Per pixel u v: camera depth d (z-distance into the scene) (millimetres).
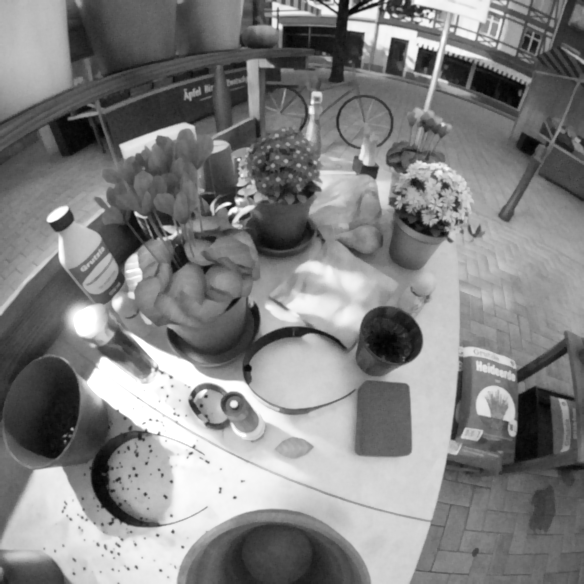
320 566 179
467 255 1823
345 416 316
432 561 671
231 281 245
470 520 764
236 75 3896
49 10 80
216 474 265
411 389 338
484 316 1460
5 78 90
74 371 245
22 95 112
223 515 235
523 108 4103
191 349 362
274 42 400
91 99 164
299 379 346
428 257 450
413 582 621
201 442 288
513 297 1572
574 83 2816
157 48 209
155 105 2764
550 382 1152
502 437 727
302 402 327
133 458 264
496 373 869
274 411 318
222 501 246
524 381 1175
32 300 296
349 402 328
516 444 950
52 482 219
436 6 1097
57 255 323
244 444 290
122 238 449
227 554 173
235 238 292
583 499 664
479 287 1620
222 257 245
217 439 292
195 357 355
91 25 148
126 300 324
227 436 295
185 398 321
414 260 456
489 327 1408
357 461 280
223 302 244
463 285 1618
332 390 338
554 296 1600
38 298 307
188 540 211
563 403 837
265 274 460
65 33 113
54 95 140
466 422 786
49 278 319
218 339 316
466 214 349
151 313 233
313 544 202
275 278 455
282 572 191
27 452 193
